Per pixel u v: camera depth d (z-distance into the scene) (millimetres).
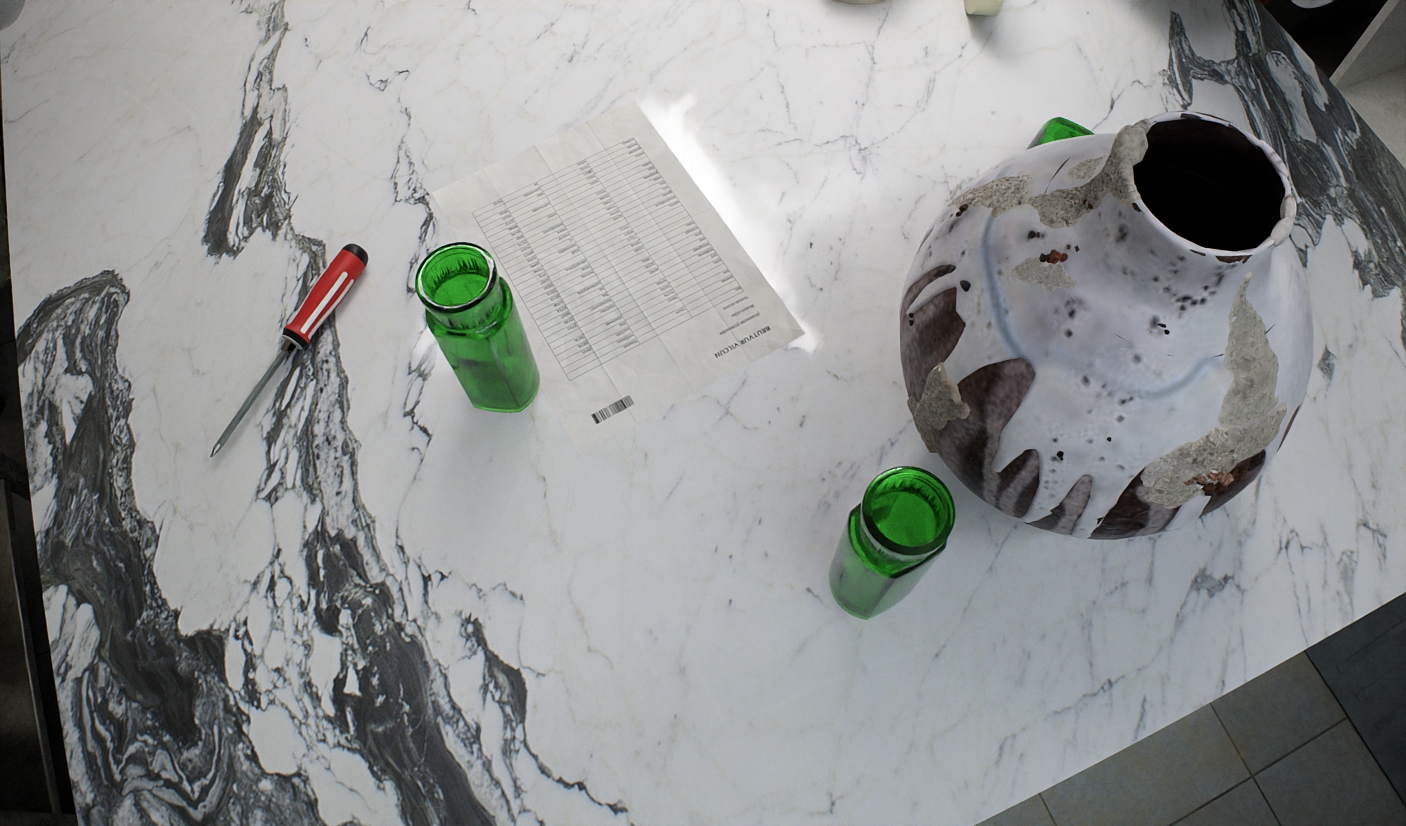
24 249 853
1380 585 720
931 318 600
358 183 880
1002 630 710
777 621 713
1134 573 727
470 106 917
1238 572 726
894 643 706
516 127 906
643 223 859
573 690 691
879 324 817
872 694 691
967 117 913
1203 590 721
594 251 846
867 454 768
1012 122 911
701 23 963
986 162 890
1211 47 960
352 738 674
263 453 767
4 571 1260
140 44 962
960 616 714
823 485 758
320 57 948
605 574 728
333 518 744
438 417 781
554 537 739
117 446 769
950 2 979
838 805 658
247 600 716
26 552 1456
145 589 718
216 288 833
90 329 816
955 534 741
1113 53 953
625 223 859
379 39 957
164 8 984
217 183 882
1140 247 493
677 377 796
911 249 849
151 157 897
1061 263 528
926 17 969
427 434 774
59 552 729
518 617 713
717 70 936
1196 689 689
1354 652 1390
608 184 877
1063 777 664
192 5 985
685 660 701
